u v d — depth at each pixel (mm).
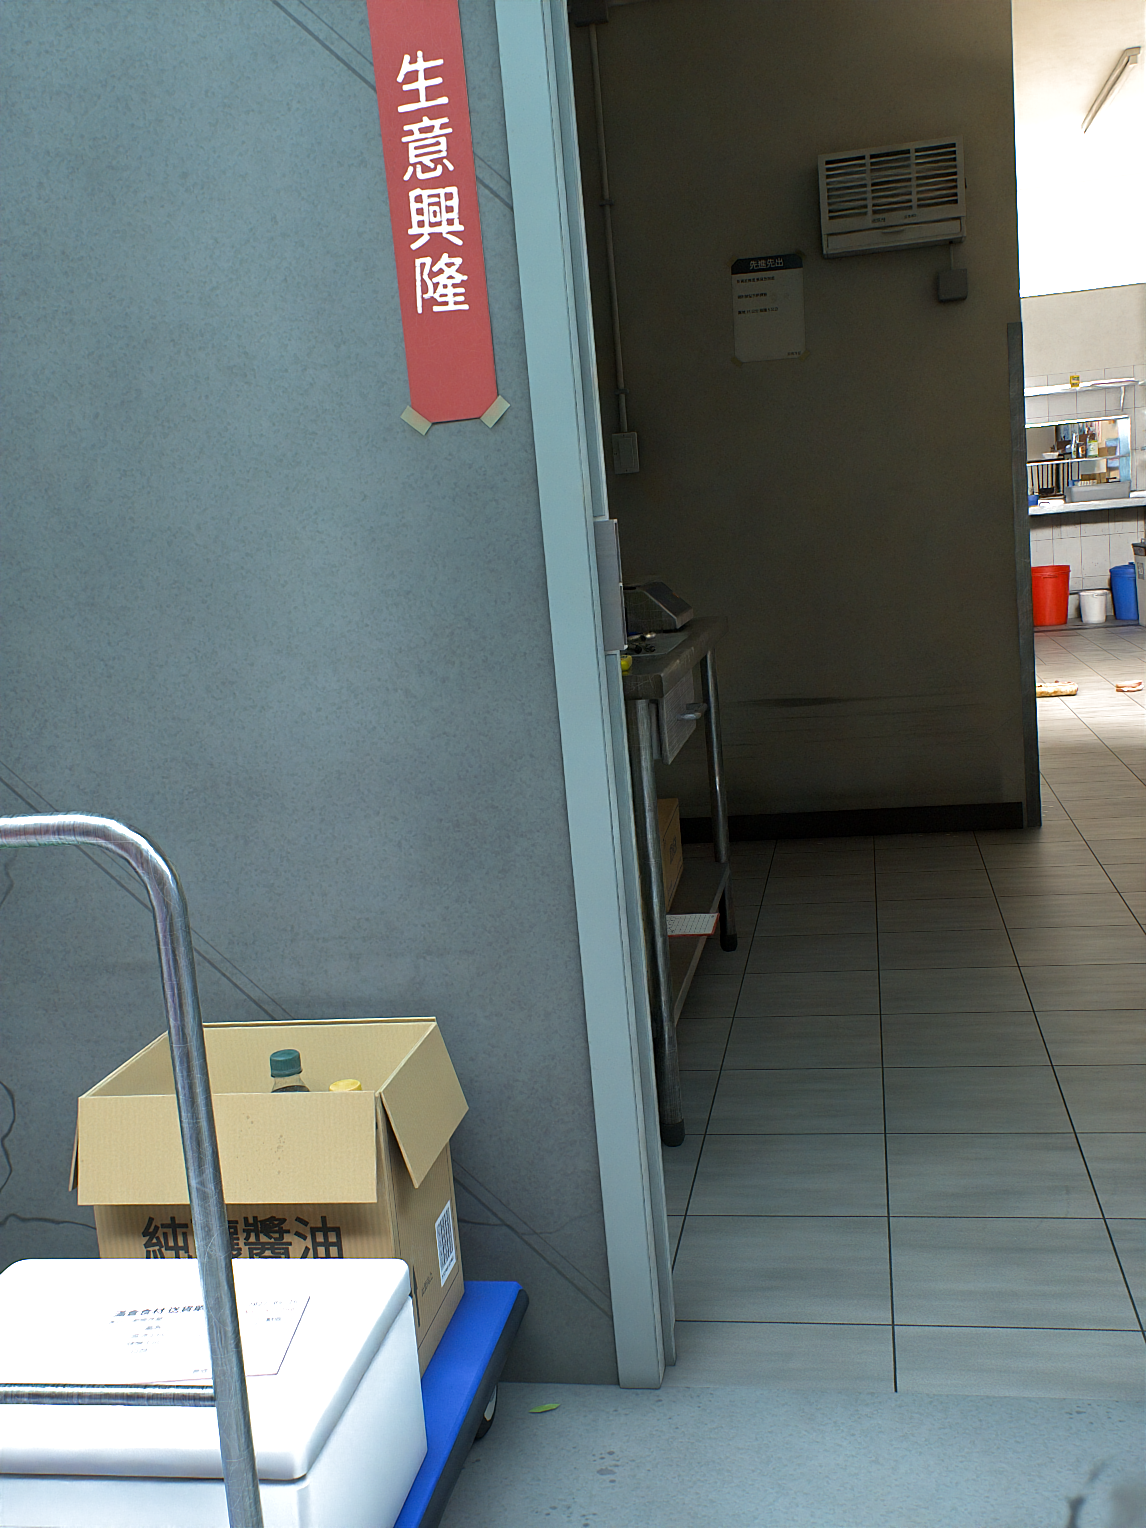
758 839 4834
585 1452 1751
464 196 1674
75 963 1918
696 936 3009
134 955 1901
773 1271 2120
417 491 1739
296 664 1800
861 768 4744
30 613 1850
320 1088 1811
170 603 1815
